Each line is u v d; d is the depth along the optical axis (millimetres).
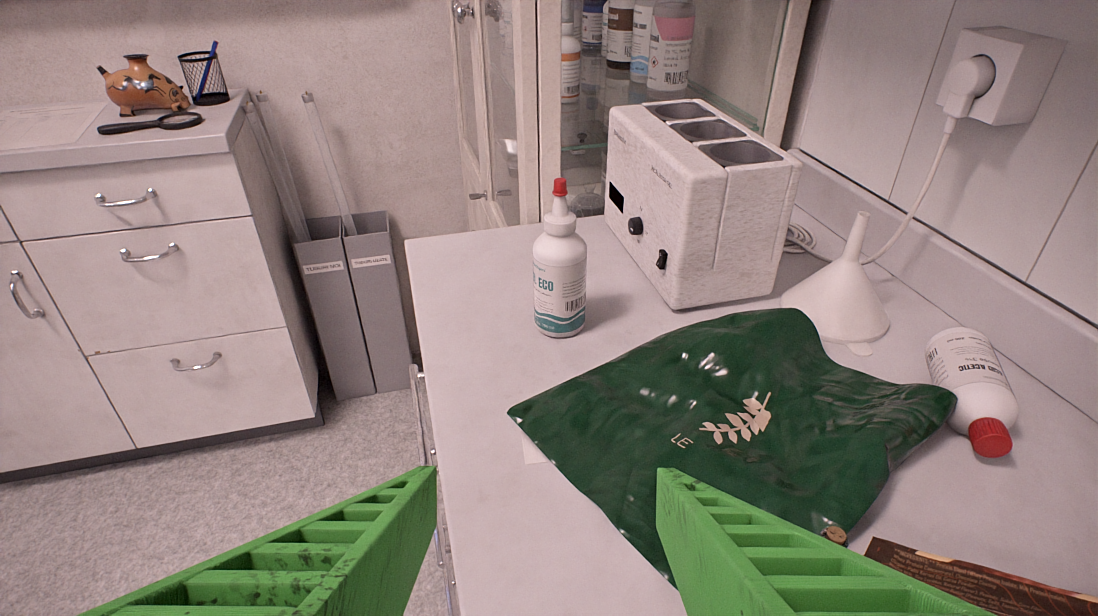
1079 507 487
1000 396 516
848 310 656
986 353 558
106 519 1564
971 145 655
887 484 507
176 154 1232
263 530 1533
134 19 1377
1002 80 564
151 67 1315
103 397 1515
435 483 142
